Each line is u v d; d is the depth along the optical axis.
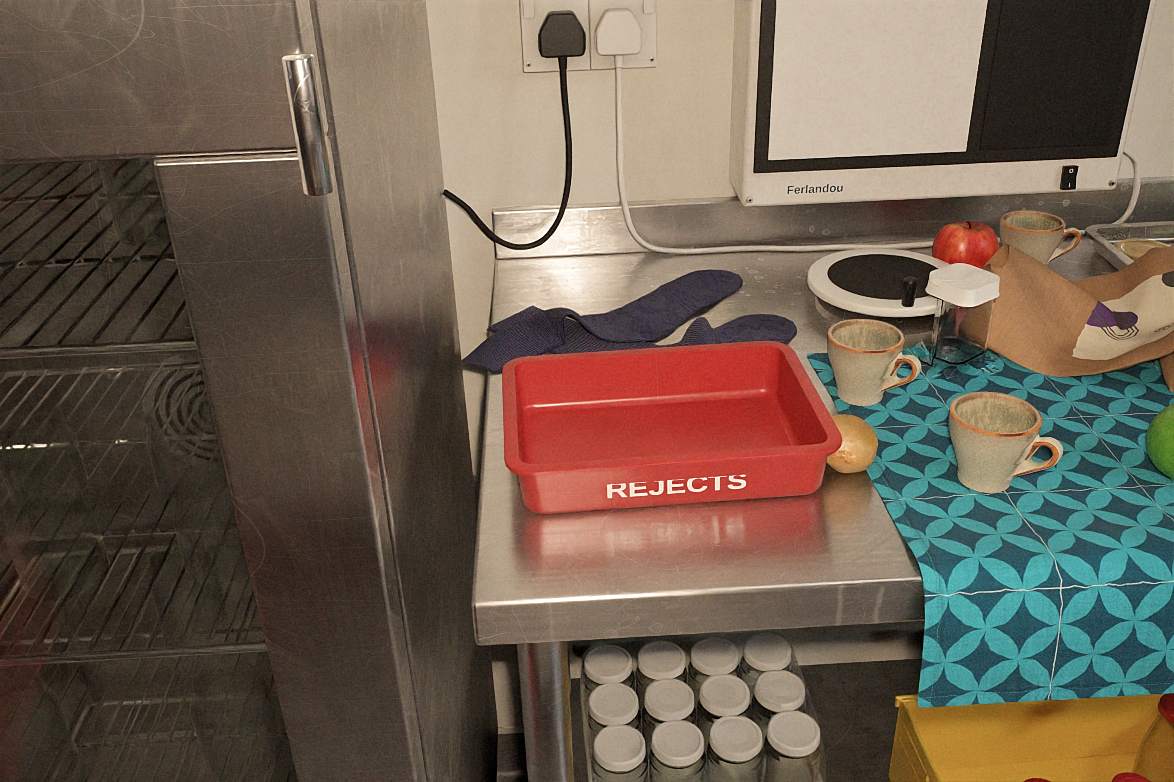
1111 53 1.110
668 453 0.880
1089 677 0.759
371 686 0.745
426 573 0.890
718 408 0.941
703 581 0.742
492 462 0.884
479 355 1.056
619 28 1.123
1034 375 0.981
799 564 0.755
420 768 0.813
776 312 1.118
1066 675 0.757
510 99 1.208
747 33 1.098
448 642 1.024
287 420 0.639
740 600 0.739
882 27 1.086
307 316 0.606
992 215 1.272
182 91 0.542
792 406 0.902
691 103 1.220
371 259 0.696
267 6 0.525
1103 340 1.031
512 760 1.718
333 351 0.618
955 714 1.352
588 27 1.142
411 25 0.978
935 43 1.096
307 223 0.579
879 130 1.138
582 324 1.053
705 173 1.261
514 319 1.116
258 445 0.646
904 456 0.870
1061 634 0.744
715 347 0.943
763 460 0.800
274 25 0.529
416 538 0.841
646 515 0.812
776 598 0.739
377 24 0.773
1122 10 1.089
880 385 0.927
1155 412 0.917
